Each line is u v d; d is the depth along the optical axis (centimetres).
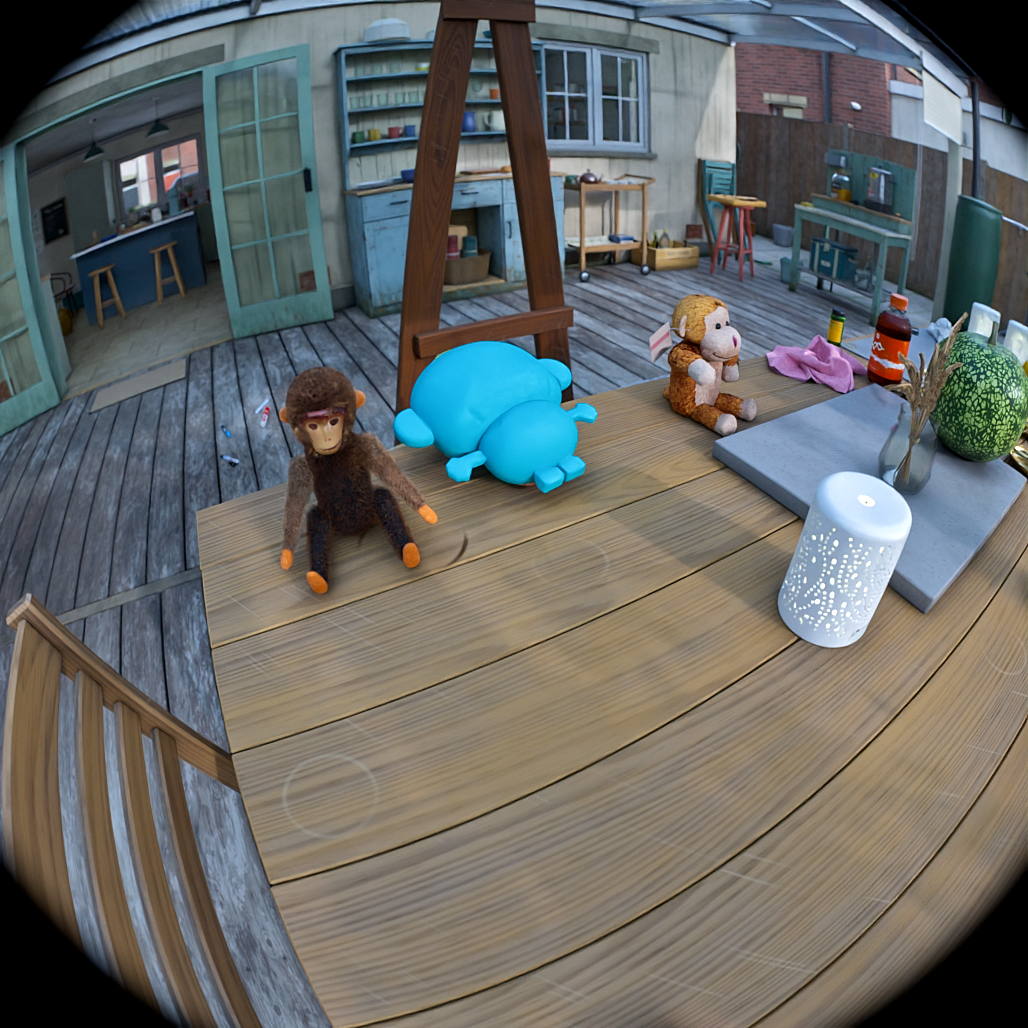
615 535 62.3
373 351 312.7
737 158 482.7
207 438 240.9
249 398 272.8
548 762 40.8
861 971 22.0
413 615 53.7
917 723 38.9
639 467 72.8
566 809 37.4
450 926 29.7
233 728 42.4
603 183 414.7
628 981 25.6
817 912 27.3
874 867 29.1
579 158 402.8
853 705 41.9
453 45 124.5
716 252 440.8
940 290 320.4
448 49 124.8
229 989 27.1
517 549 61.0
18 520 193.2
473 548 61.3
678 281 426.0
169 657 138.2
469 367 66.9
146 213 585.3
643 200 401.9
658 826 35.6
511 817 37.0
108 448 241.7
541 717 44.3
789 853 32.0
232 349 340.2
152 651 139.5
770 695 44.1
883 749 37.6
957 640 45.5
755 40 350.7
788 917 27.6
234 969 30.0
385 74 287.0
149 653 138.8
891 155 430.2
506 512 66.1
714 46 380.1
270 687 46.3
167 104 460.5
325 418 52.8
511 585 56.7
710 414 79.2
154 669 134.2
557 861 33.9
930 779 34.0
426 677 47.8
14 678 29.8
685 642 49.8
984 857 25.8
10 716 26.8
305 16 247.3
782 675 45.7
